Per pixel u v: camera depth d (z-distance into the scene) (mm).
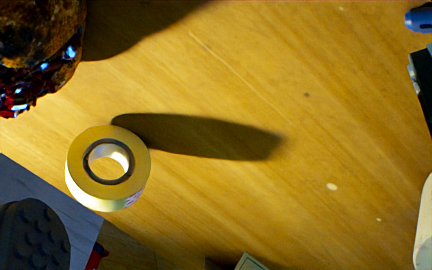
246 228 496
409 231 419
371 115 324
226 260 566
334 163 377
